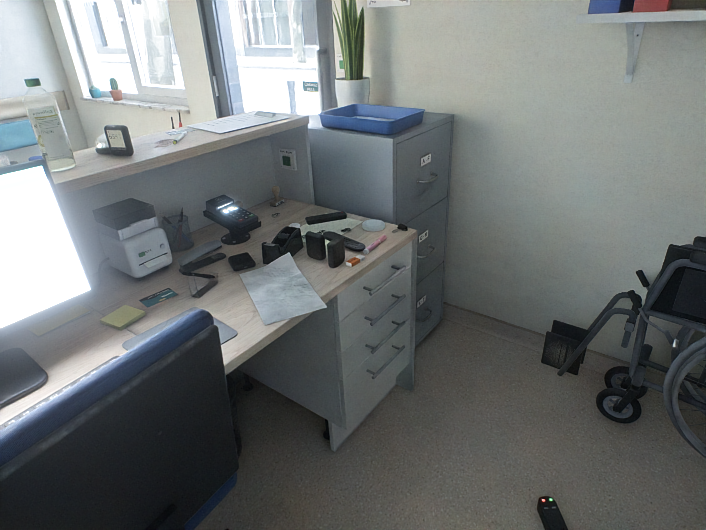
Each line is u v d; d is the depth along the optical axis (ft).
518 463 5.280
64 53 12.018
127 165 3.934
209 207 5.025
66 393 2.129
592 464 5.228
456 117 6.350
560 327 6.099
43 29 11.774
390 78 6.712
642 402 6.003
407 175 5.625
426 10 6.012
